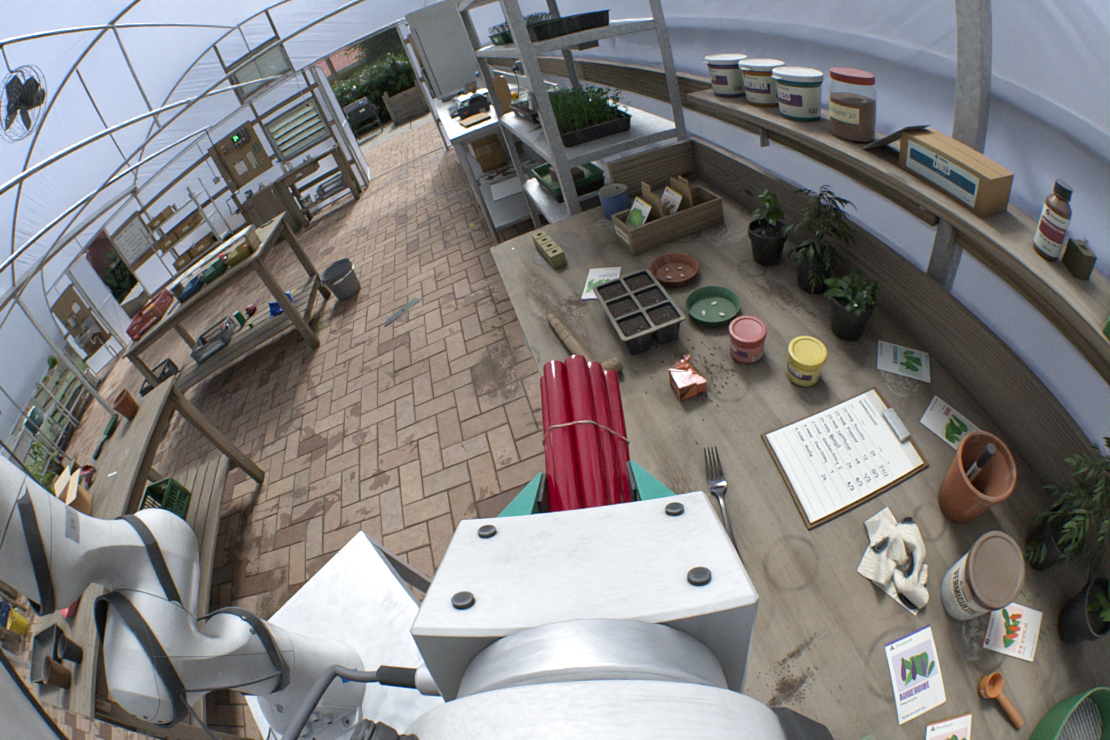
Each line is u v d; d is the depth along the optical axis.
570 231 1.188
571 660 0.075
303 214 5.179
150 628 0.249
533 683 0.074
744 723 0.052
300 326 2.736
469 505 1.694
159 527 0.333
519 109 1.778
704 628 0.087
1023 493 0.371
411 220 3.953
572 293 0.990
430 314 2.695
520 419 1.923
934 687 0.285
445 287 2.867
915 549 0.393
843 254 0.758
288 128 4.619
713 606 0.086
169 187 4.330
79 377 2.807
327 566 0.678
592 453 0.220
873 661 0.352
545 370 0.257
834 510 0.499
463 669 0.095
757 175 0.935
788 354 0.647
